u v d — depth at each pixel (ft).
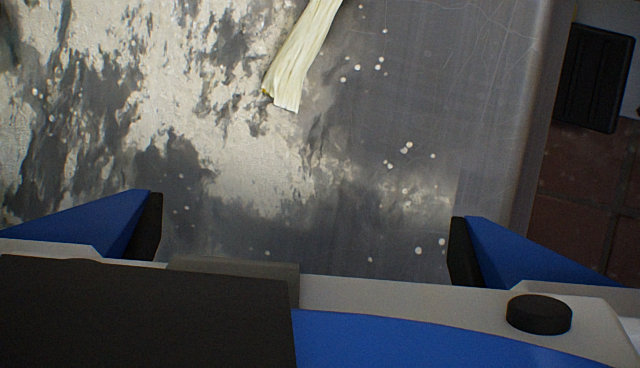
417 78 1.250
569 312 0.388
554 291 0.467
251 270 0.385
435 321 0.387
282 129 1.313
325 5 1.240
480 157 1.244
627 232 4.084
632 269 4.105
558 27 1.247
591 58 3.533
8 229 0.527
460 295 0.409
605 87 3.524
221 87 1.327
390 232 1.296
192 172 1.364
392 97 1.263
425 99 1.251
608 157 4.055
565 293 0.466
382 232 1.299
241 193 1.347
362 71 1.269
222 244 1.370
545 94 1.272
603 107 3.537
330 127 1.294
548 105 1.307
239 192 1.347
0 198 1.458
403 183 1.279
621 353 0.375
